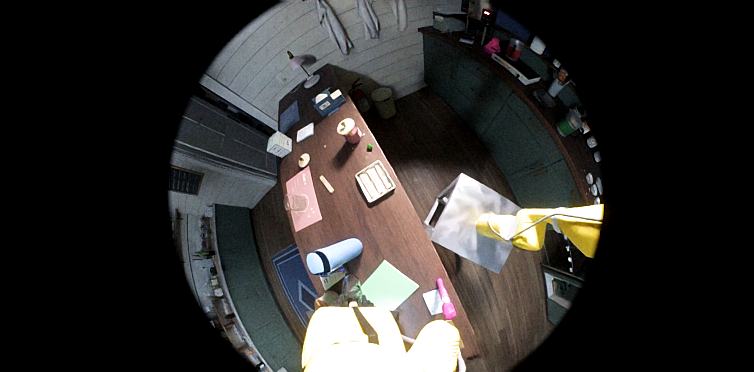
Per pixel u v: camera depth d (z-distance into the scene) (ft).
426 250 1.504
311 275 1.792
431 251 1.489
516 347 2.114
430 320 1.304
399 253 1.570
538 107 1.369
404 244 1.576
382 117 5.271
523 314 2.611
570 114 0.803
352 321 0.330
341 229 1.792
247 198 5.859
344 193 1.867
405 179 4.784
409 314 1.386
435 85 4.472
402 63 3.768
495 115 2.748
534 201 2.628
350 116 2.094
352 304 0.581
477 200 1.746
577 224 0.278
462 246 1.695
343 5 1.343
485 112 3.046
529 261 3.118
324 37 2.025
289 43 1.714
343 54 2.710
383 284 1.510
